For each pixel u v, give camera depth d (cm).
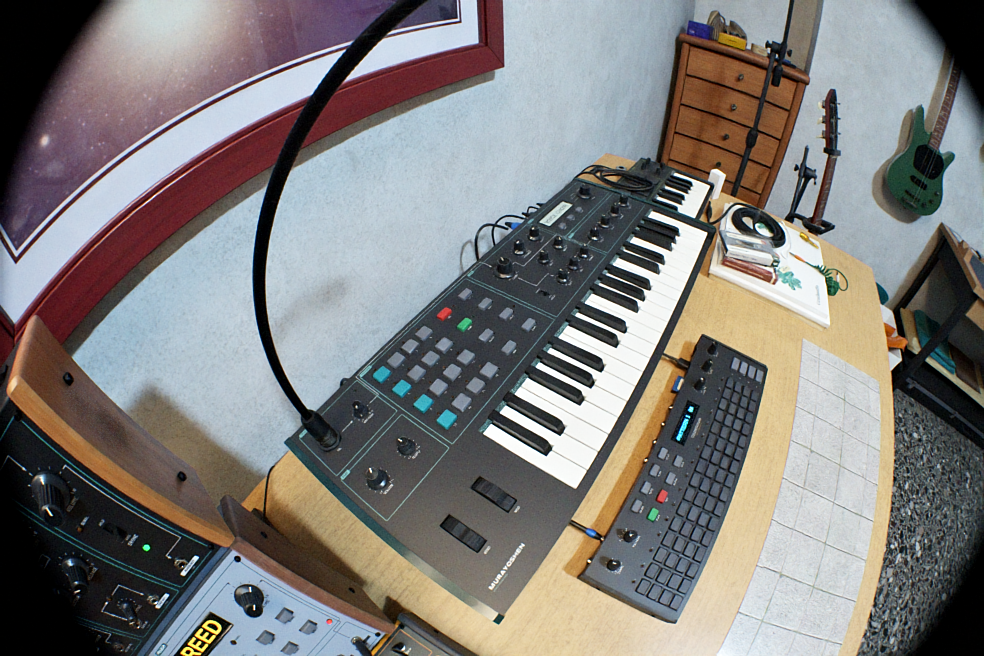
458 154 52.2
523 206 76.5
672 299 42.3
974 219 75.0
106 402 11.0
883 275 133.7
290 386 24.7
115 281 18.5
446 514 27.4
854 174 117.9
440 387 34.8
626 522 32.7
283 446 45.7
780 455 38.2
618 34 76.2
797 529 31.7
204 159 22.0
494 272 44.9
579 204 55.2
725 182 152.6
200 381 31.2
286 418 44.6
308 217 36.1
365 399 34.3
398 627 25.5
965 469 82.1
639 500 34.1
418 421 32.8
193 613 11.9
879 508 30.5
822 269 54.6
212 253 27.9
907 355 117.8
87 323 18.0
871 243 130.3
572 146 83.5
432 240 56.6
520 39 49.6
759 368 43.5
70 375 8.1
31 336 6.2
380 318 54.0
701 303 55.0
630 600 27.6
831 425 39.7
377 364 37.0
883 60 72.7
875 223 123.1
